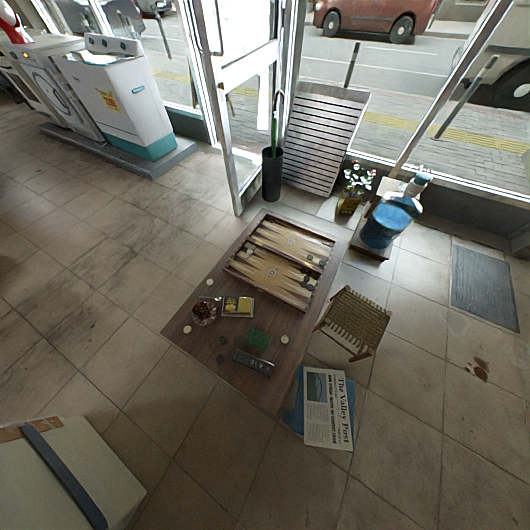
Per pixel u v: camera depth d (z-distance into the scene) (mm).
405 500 873
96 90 1721
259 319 853
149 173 2097
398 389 1101
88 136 2467
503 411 1045
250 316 859
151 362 1182
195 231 1763
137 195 2042
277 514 853
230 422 1025
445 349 1214
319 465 935
